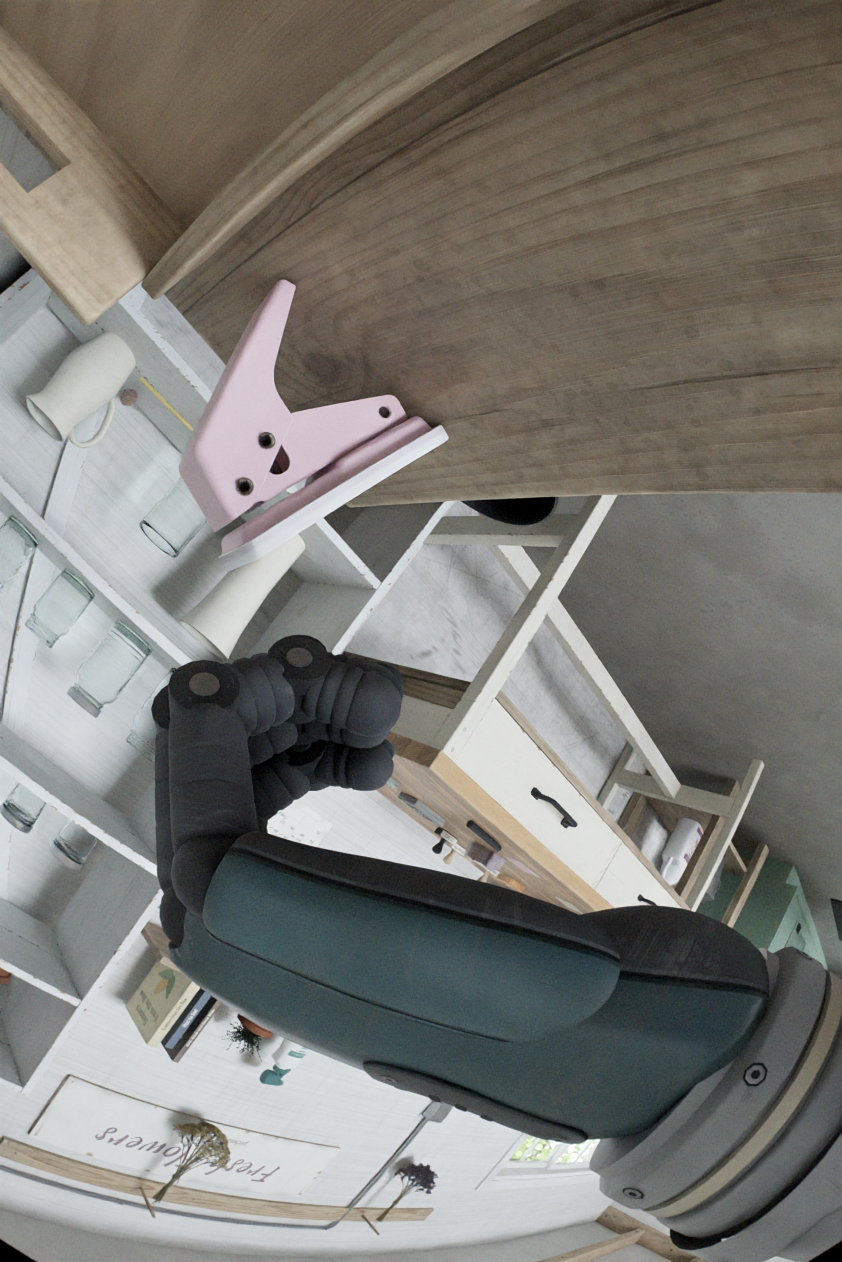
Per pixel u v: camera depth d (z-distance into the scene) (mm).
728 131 114
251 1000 96
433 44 103
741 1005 81
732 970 85
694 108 114
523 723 1299
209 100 175
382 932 86
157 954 1247
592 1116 80
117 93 186
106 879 1239
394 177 182
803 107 97
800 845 2477
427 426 275
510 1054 84
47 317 1166
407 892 91
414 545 1413
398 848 1870
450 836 1682
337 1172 1819
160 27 149
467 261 198
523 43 121
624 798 2570
